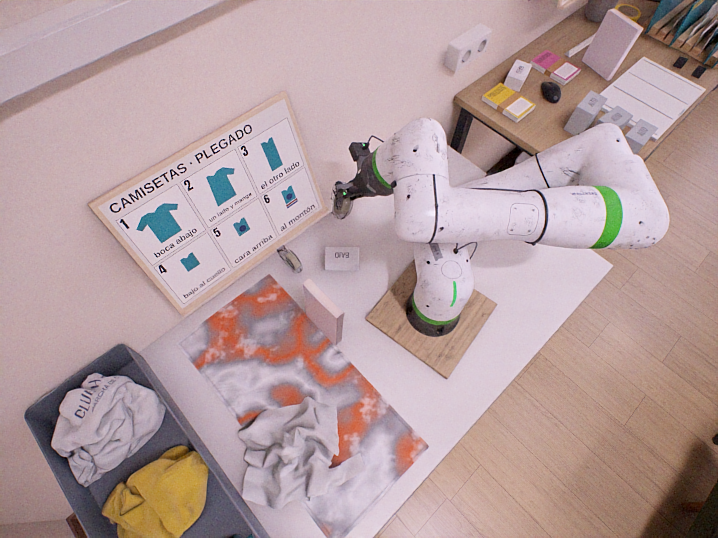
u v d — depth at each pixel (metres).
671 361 1.934
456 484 1.679
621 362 1.929
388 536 1.591
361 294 1.253
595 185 0.857
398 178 0.775
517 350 1.176
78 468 0.970
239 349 1.166
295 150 0.964
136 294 0.997
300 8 0.785
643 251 2.220
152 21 0.580
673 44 1.603
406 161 0.764
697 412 1.826
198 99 0.762
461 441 1.757
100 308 0.943
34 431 0.959
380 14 0.944
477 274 1.291
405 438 1.061
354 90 1.061
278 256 1.312
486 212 0.754
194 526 0.960
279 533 0.960
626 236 0.791
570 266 1.309
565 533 1.603
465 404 1.104
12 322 0.800
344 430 1.068
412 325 1.185
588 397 1.851
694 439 1.772
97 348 1.028
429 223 0.743
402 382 1.129
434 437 1.064
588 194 0.779
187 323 1.201
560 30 1.652
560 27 1.662
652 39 1.634
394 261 1.309
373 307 1.233
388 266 1.300
